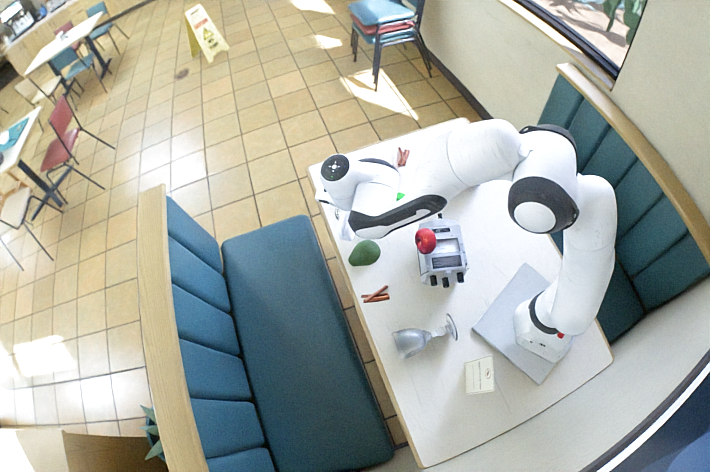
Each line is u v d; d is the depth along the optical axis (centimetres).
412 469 81.8
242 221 216.9
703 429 16.4
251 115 270.6
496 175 54.2
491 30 185.1
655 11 74.2
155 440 116.0
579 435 44.5
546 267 102.5
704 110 70.6
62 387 162.6
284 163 238.2
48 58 295.8
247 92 288.7
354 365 121.7
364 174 77.0
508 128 51.1
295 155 240.9
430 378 90.2
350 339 128.4
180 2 468.1
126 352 175.9
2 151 196.7
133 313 189.8
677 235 89.6
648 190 101.3
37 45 446.4
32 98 407.1
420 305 102.4
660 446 20.6
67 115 213.3
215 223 218.6
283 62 307.3
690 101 75.9
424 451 78.8
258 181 232.5
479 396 85.0
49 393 159.6
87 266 212.6
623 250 121.6
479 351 92.2
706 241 76.7
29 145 323.7
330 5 367.1
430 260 94.0
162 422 73.2
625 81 105.8
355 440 106.1
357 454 103.1
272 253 150.5
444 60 261.3
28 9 392.2
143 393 161.6
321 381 119.5
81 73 398.4
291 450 105.8
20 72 464.5
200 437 74.7
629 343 89.9
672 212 90.9
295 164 236.5
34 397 157.0
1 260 228.5
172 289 99.3
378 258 108.8
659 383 39.8
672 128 89.3
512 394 83.5
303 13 362.7
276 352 127.1
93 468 81.8
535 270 102.6
